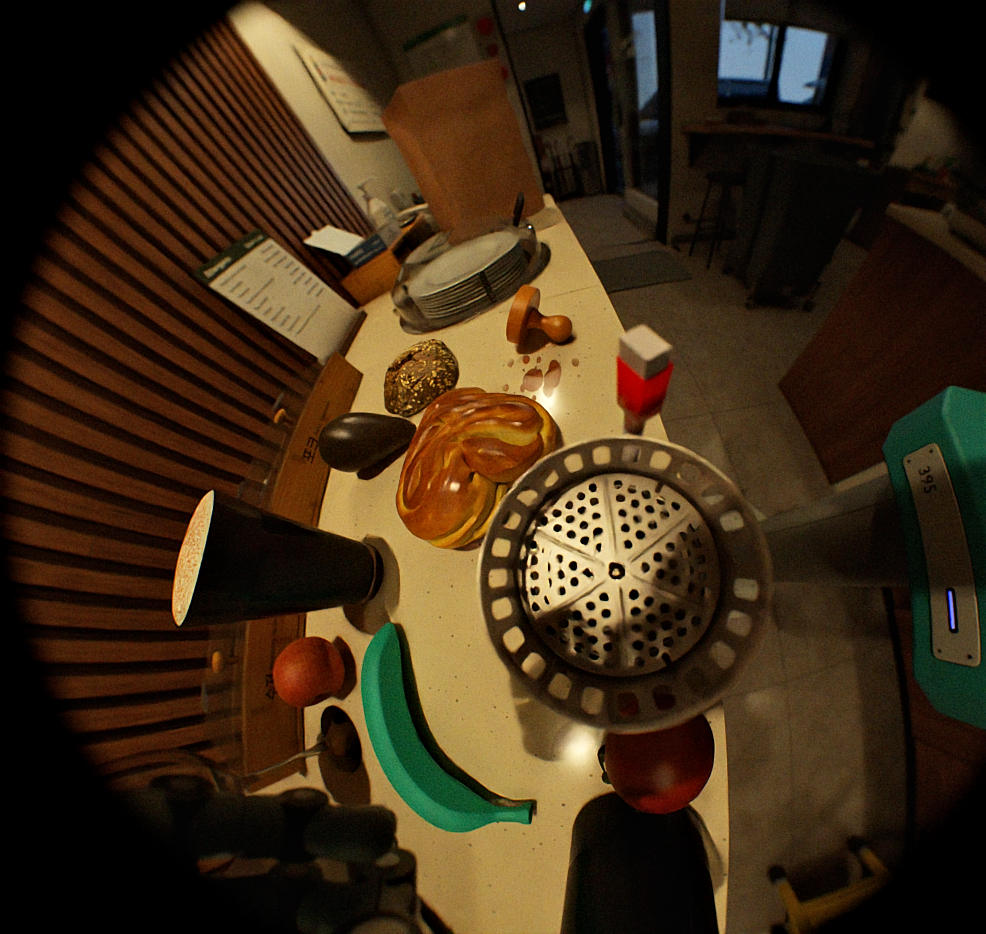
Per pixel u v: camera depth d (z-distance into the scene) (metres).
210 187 0.162
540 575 0.097
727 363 1.128
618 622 0.081
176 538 0.175
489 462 0.165
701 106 0.763
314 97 0.273
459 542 0.167
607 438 0.080
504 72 0.660
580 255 0.337
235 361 0.279
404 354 0.268
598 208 2.541
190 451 0.209
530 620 0.091
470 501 0.162
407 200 0.753
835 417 0.681
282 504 0.214
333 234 0.442
